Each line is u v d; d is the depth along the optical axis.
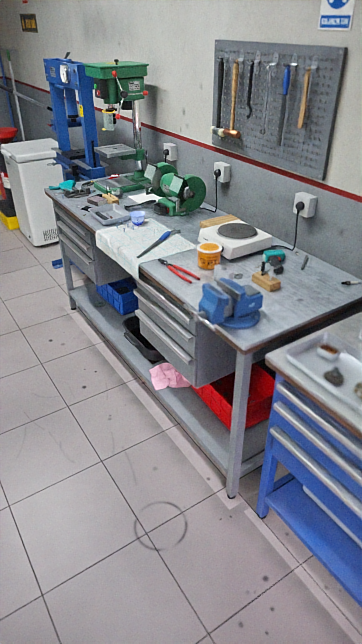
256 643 1.581
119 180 2.897
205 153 2.516
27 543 1.882
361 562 1.643
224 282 1.578
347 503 1.391
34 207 4.022
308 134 1.861
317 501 1.825
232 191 2.421
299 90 1.830
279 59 1.866
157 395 2.611
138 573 1.780
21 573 1.781
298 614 1.657
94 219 2.442
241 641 1.586
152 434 2.368
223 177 2.375
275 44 1.860
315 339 1.530
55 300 3.483
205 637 1.598
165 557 1.832
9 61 4.726
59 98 3.288
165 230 2.313
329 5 1.627
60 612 1.664
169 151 2.734
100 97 2.532
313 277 1.899
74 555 1.840
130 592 1.721
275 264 1.926
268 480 1.813
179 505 2.026
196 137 2.540
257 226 2.338
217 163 2.389
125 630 1.615
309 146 1.875
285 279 1.885
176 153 2.747
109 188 2.616
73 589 1.731
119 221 2.396
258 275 1.843
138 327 2.855
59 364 2.845
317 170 1.879
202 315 1.537
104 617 1.650
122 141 3.306
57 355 2.920
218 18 2.112
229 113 2.221
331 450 1.391
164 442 2.324
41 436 2.359
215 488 2.098
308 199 1.934
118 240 2.209
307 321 1.639
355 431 1.259
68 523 1.955
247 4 1.943
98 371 2.788
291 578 1.762
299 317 1.648
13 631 1.613
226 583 1.748
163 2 2.415
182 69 2.456
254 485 2.111
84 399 2.587
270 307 1.705
